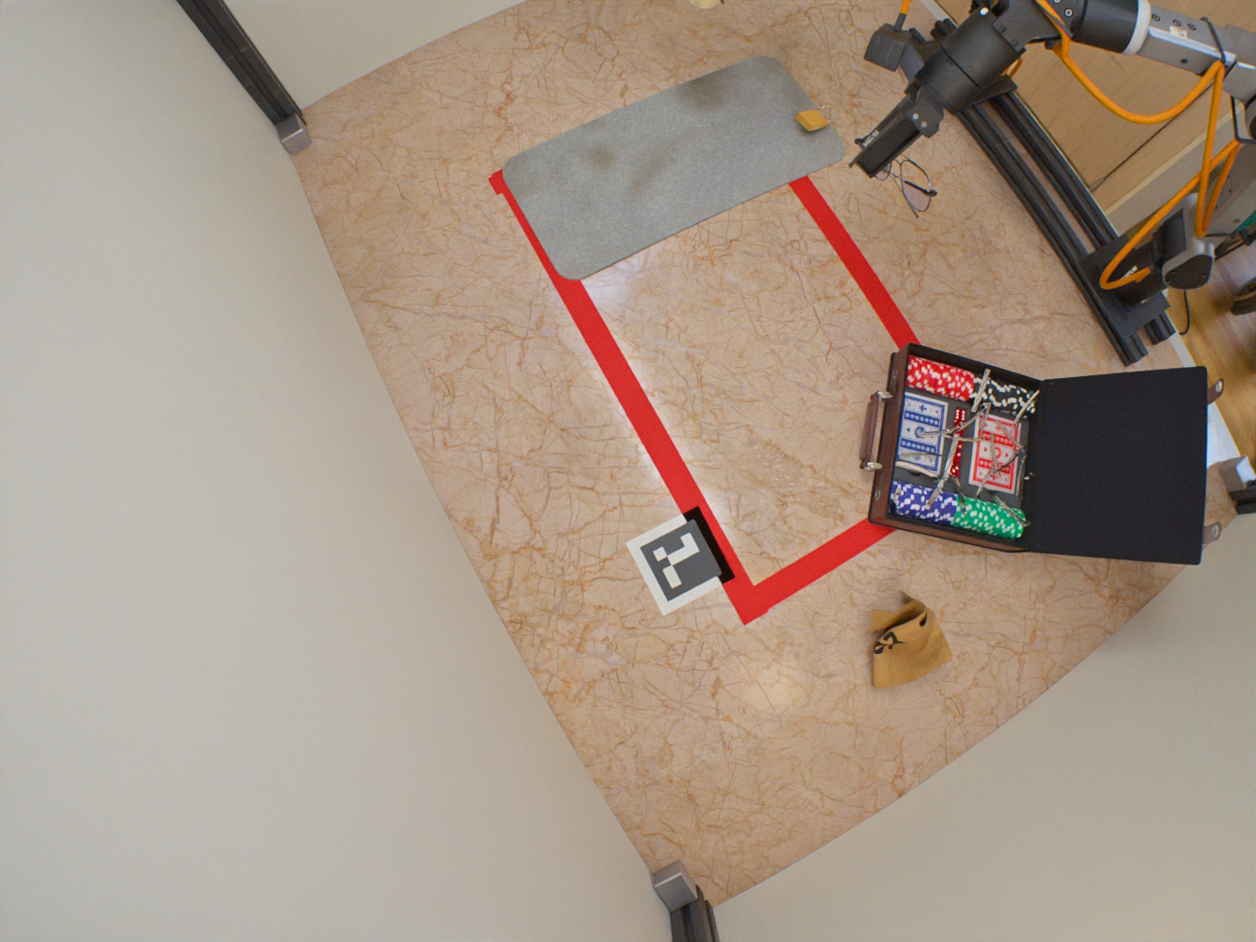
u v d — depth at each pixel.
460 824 0.335
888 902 0.509
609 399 0.740
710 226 0.776
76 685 0.143
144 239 0.298
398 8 0.726
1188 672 0.533
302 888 0.188
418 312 0.750
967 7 1.469
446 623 0.518
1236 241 1.595
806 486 0.731
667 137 0.791
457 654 0.502
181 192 0.372
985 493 0.707
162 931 0.123
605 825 0.612
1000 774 0.601
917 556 0.722
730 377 0.747
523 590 0.705
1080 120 1.371
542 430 0.732
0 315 0.165
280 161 0.707
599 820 0.603
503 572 0.708
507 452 0.727
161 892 0.131
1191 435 0.543
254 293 0.444
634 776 0.678
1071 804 0.483
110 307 0.243
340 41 0.724
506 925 0.306
